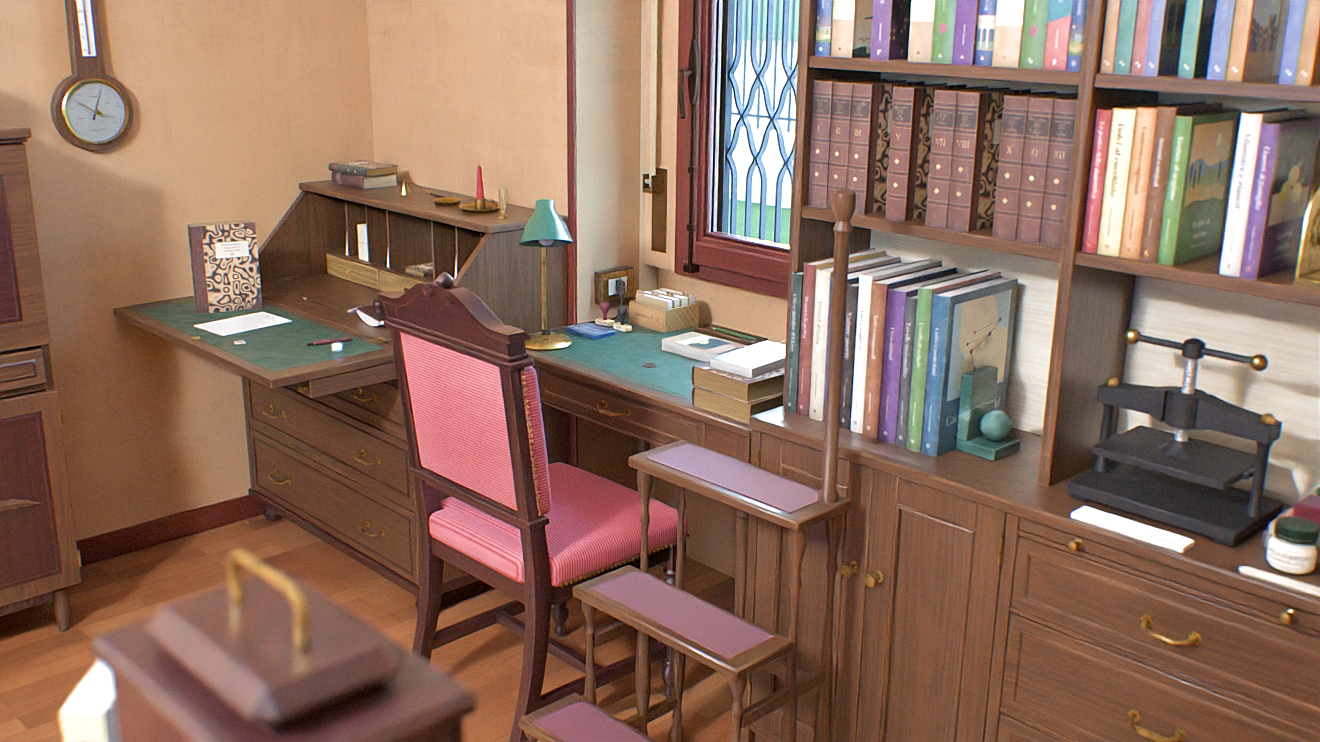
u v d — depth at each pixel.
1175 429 2.312
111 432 3.699
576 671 3.185
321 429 3.625
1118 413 2.384
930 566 2.356
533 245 3.180
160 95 3.588
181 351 3.794
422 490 2.908
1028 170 2.180
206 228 3.485
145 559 3.765
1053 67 2.113
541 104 3.452
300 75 3.867
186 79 3.629
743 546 2.809
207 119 3.696
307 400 3.653
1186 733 2.046
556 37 3.356
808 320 2.549
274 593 0.925
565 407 3.169
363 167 3.835
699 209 3.450
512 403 2.526
